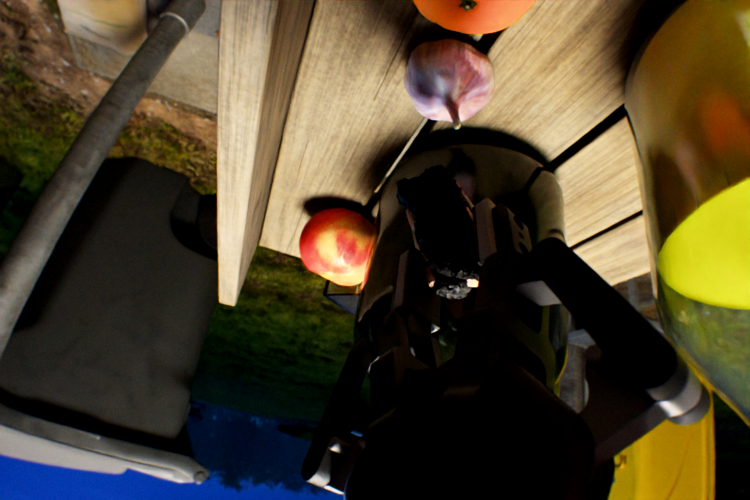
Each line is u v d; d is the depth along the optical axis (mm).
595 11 214
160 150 1474
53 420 1104
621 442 85
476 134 321
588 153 314
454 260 165
